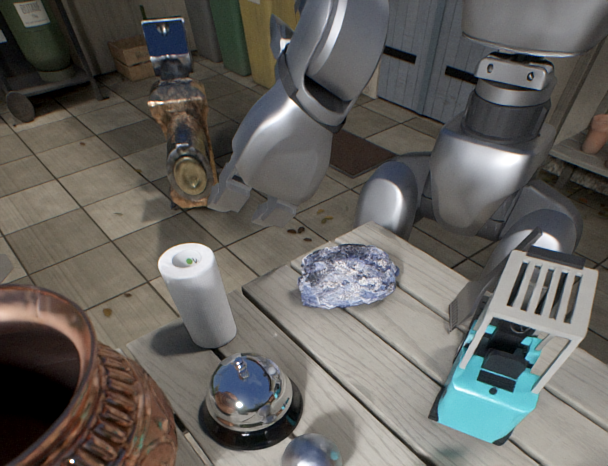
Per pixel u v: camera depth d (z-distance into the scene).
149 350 0.312
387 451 0.258
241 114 2.290
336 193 1.790
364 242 0.385
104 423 0.145
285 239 1.604
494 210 0.439
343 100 0.265
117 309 1.394
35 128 2.244
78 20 2.455
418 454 0.264
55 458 0.133
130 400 0.159
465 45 1.828
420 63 2.038
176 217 1.709
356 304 0.329
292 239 1.603
